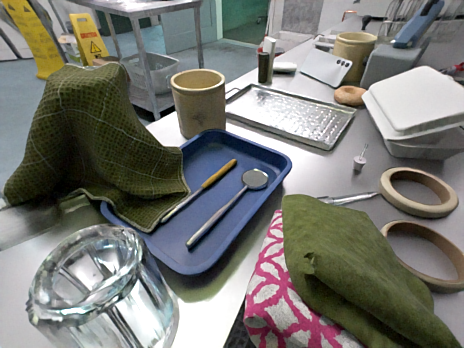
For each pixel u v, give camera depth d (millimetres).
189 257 331
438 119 431
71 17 2938
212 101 490
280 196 418
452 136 501
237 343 245
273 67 822
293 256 247
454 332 281
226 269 322
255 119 605
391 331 238
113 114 343
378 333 227
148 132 389
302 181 445
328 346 216
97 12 4390
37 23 2859
